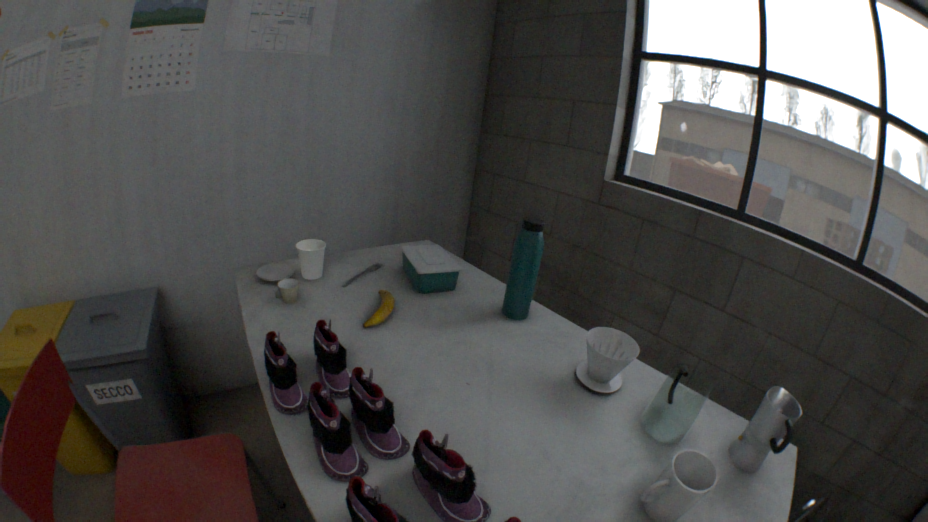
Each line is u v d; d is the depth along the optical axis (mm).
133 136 722
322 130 1202
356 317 766
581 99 1232
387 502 351
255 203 1125
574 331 824
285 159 1148
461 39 1431
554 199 1417
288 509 808
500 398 577
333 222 1373
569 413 548
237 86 925
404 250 1011
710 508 314
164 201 878
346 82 1188
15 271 409
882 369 370
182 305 1021
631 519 329
